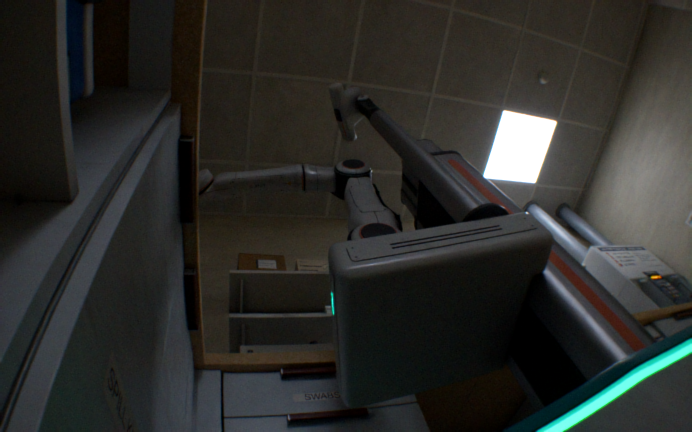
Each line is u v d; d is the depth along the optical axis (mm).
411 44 2481
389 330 540
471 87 2720
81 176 317
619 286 2303
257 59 2324
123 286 327
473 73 2670
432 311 541
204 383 926
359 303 501
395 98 2648
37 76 227
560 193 3416
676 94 2490
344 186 1067
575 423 186
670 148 2576
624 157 3030
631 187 2960
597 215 3329
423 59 2549
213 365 964
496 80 2732
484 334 598
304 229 2809
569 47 2709
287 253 2524
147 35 558
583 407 194
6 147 243
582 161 3293
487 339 608
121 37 563
